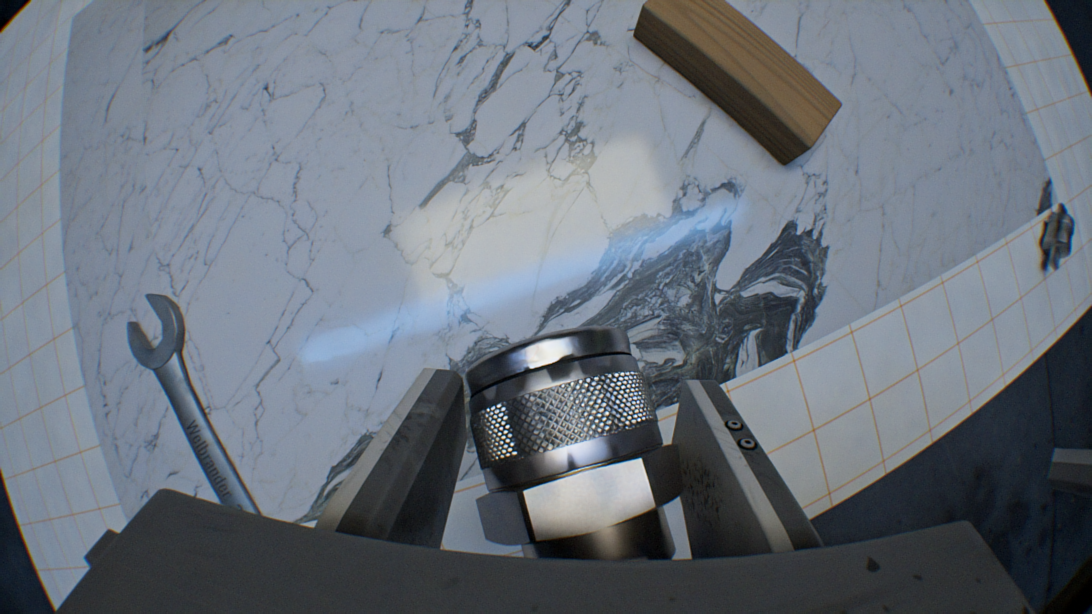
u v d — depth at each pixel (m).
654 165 0.273
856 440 0.263
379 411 0.258
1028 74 0.294
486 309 0.264
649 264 0.268
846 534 0.946
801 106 0.242
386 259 0.265
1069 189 0.285
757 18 0.284
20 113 0.272
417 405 0.084
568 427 0.083
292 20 0.278
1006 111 0.287
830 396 0.265
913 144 0.280
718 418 0.082
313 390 0.258
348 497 0.056
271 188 0.268
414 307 0.263
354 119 0.272
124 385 0.254
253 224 0.265
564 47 0.279
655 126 0.275
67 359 0.255
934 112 0.283
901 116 0.281
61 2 0.283
